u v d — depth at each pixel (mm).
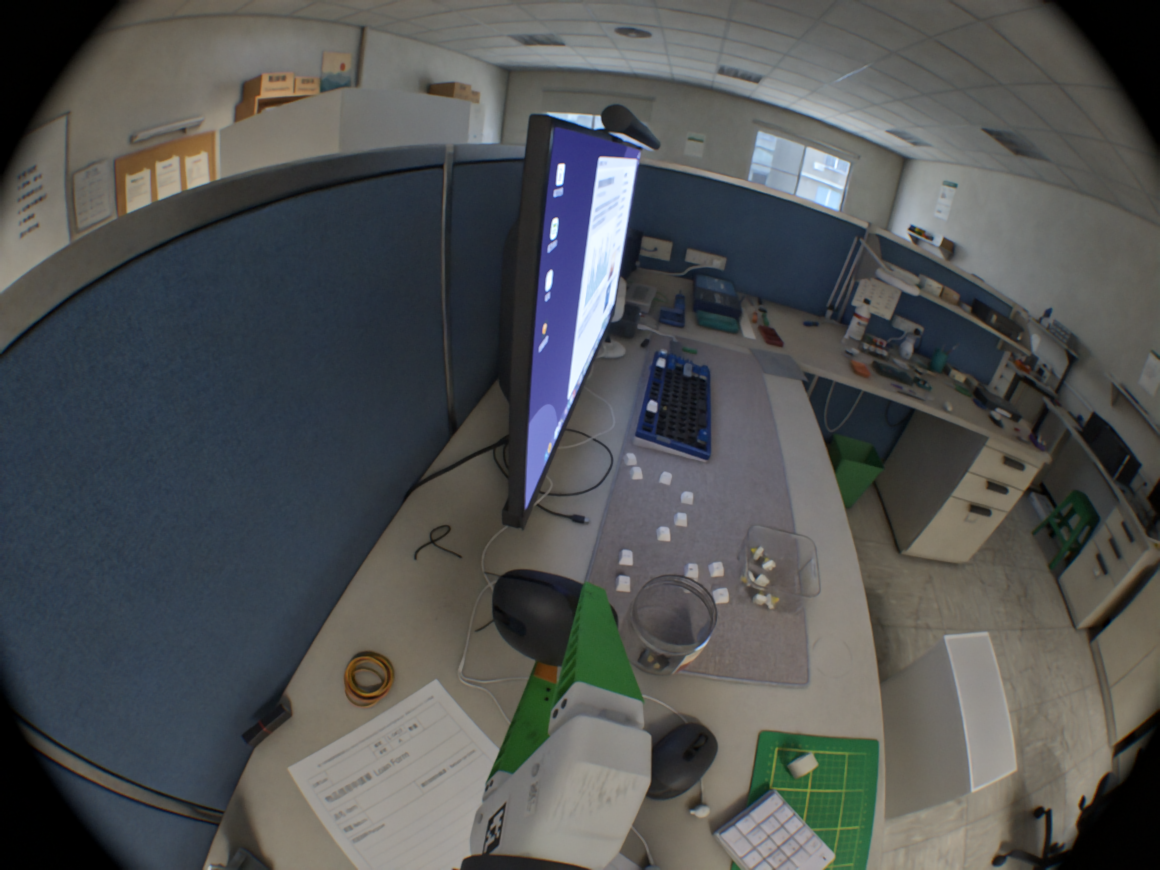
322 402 394
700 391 884
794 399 958
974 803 564
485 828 124
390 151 360
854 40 1608
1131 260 869
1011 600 1290
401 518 551
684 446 713
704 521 615
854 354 1284
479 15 2514
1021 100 925
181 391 211
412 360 564
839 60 2114
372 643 402
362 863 199
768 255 1508
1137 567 678
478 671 402
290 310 312
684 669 428
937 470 1395
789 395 970
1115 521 932
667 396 844
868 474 1604
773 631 472
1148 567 636
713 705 395
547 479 651
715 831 274
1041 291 2153
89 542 128
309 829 210
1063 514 1752
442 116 1662
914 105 2269
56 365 94
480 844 117
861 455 1747
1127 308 1036
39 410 84
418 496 587
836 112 3896
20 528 64
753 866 227
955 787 428
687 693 406
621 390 879
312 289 333
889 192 5145
